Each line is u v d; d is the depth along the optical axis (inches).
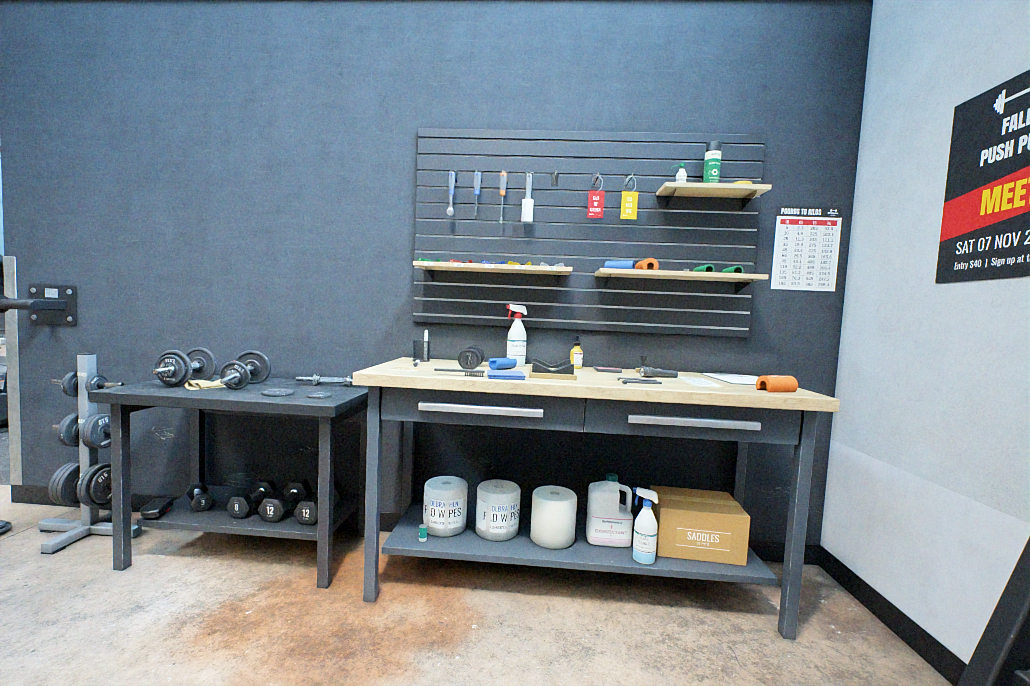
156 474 96.06
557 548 74.25
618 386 64.54
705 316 85.43
